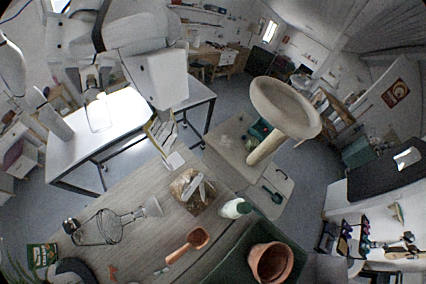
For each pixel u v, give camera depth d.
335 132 1.881
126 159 1.170
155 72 0.088
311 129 0.326
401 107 0.746
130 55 0.088
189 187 0.338
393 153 0.568
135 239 0.285
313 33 2.466
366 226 0.623
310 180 1.597
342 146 2.213
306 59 3.897
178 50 0.091
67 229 0.165
